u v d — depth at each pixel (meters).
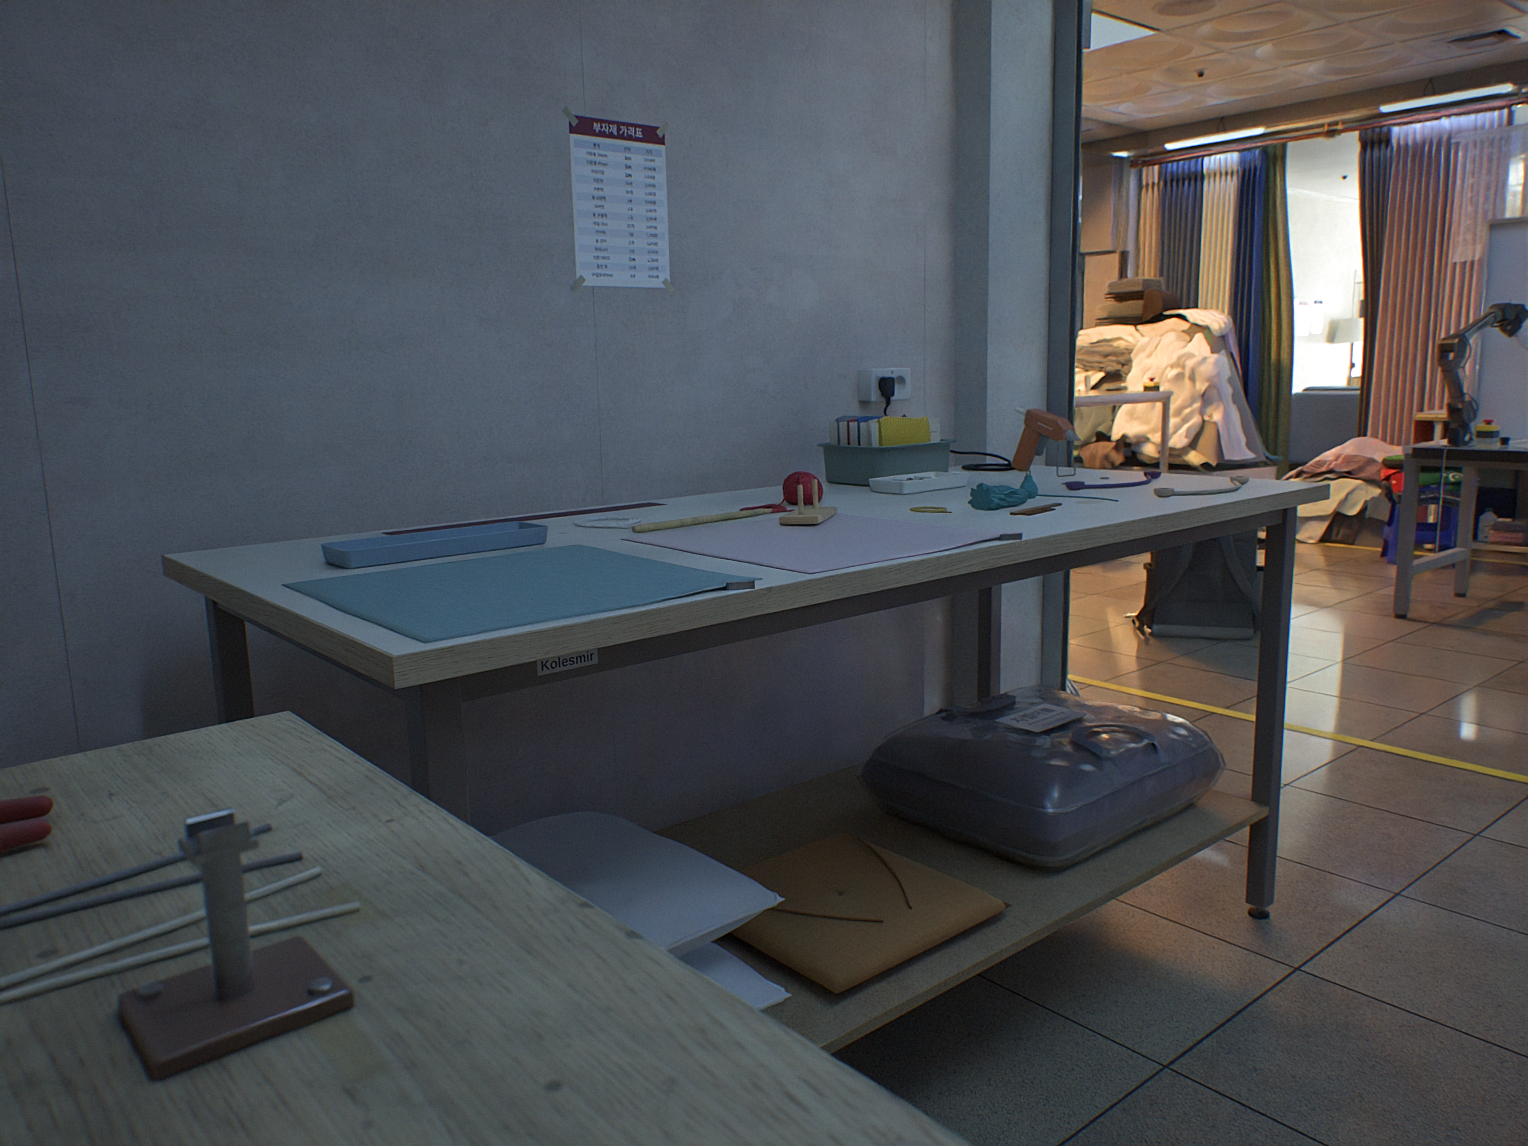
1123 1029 1.906
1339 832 2.667
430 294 1.923
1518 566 5.854
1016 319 2.766
